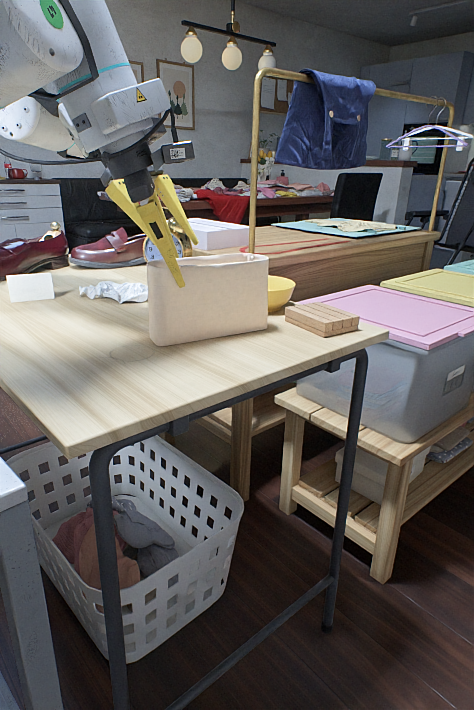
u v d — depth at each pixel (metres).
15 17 0.453
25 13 0.458
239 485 1.438
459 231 3.843
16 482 0.406
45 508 1.344
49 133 0.789
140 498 1.471
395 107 5.950
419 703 0.945
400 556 1.292
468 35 5.724
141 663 1.004
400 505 1.121
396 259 1.653
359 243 1.464
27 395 0.565
